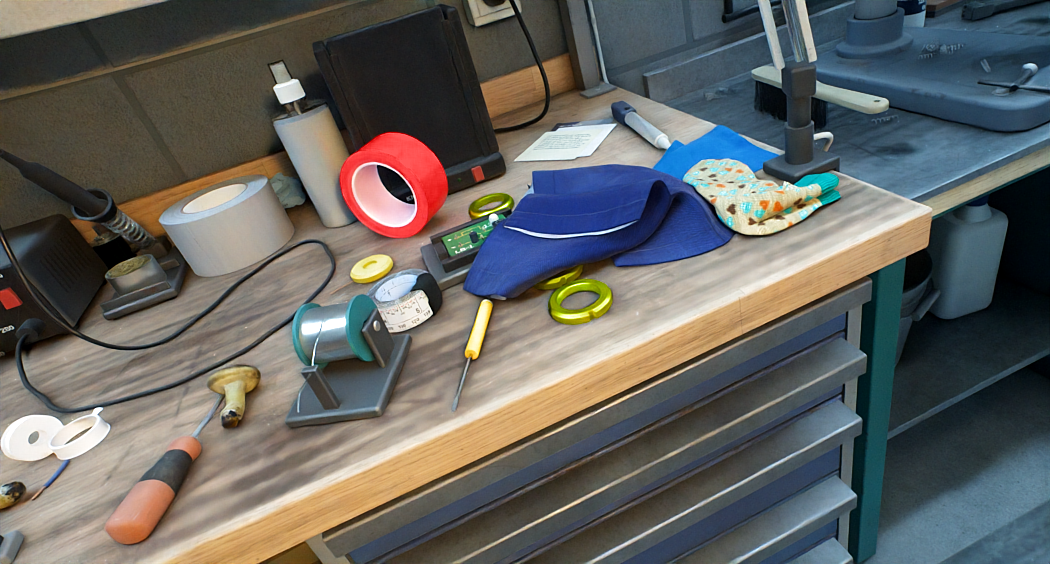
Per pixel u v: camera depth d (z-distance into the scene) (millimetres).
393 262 649
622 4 1036
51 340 682
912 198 667
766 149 670
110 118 839
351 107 687
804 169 585
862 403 915
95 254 780
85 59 802
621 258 540
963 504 1197
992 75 804
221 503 405
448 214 722
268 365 535
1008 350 1213
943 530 1164
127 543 389
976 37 935
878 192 542
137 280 687
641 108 883
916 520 1191
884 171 729
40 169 599
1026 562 1089
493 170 775
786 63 560
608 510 585
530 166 791
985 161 695
